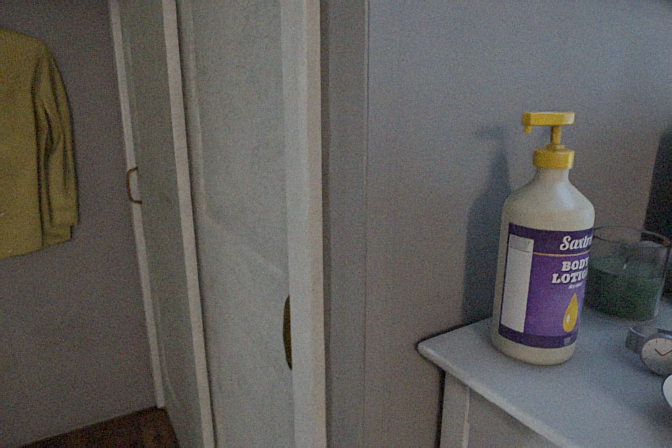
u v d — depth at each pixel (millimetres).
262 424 926
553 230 382
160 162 1282
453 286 484
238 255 896
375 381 449
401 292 446
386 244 418
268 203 731
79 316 1780
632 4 544
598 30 519
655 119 631
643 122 615
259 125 718
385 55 373
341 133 415
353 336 439
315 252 474
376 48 367
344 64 395
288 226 512
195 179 1106
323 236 472
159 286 1628
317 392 517
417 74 399
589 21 507
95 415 1896
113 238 1784
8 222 1500
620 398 370
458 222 466
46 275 1688
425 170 428
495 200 489
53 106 1486
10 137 1465
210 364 1251
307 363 513
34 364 1731
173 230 1242
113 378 1902
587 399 370
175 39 1039
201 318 1223
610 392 378
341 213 434
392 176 405
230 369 1082
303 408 544
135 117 1583
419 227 440
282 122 651
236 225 897
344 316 457
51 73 1480
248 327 926
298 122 451
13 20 1470
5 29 1386
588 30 510
